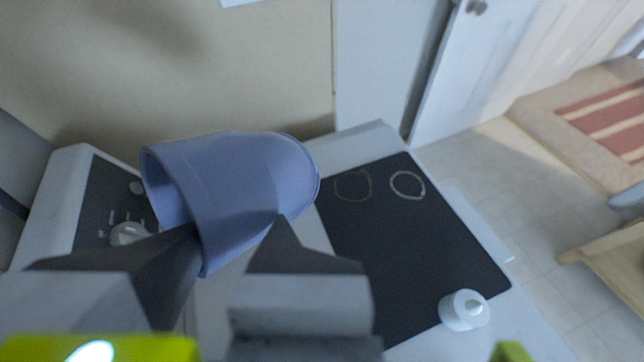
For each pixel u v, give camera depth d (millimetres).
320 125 696
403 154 540
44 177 375
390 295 380
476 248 415
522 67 1529
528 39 1337
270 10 434
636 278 1077
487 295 373
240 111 568
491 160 1683
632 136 1740
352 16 1041
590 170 1598
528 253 1315
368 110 1517
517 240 1358
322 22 482
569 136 1779
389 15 1098
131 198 449
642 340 1078
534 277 1246
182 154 108
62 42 368
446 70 1259
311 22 475
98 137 495
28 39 352
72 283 69
